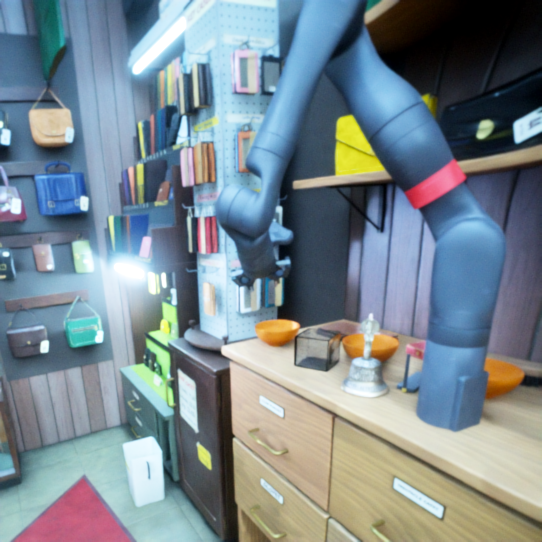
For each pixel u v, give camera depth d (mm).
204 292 1426
